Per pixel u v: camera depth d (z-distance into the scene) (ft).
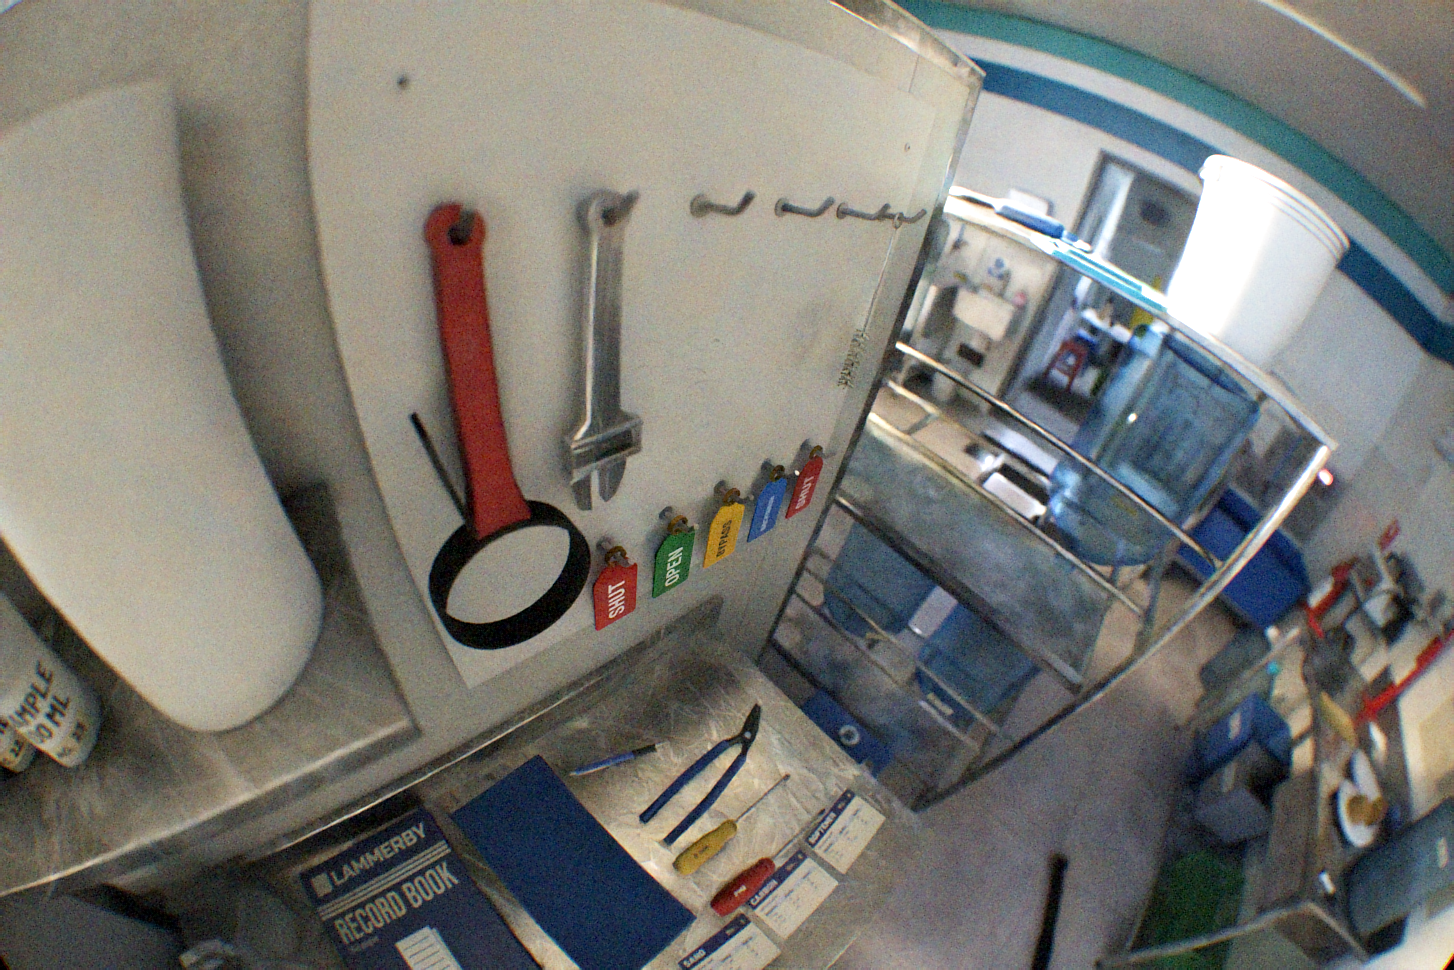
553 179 0.727
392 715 0.537
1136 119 6.410
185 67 0.262
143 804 0.278
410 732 0.555
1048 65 7.145
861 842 1.855
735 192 1.006
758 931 1.509
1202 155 5.726
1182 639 6.692
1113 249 16.064
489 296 0.779
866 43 1.053
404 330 0.701
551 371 0.968
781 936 1.503
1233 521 6.345
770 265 1.230
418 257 0.650
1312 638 3.211
